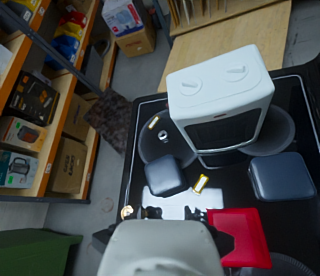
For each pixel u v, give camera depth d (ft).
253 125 1.175
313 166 1.272
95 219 5.318
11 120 4.055
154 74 6.462
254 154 1.460
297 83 1.517
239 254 1.230
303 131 1.374
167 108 1.870
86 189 5.538
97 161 6.113
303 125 1.388
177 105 1.021
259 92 0.858
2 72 3.828
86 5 6.409
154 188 1.542
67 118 5.489
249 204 1.352
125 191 1.838
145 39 6.425
